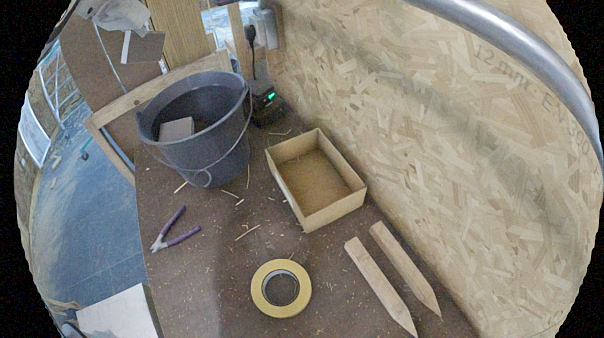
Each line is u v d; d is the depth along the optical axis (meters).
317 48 0.539
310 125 0.807
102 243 1.380
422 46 0.287
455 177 0.342
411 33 0.291
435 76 0.294
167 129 0.595
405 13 0.279
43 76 1.827
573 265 0.142
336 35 0.449
